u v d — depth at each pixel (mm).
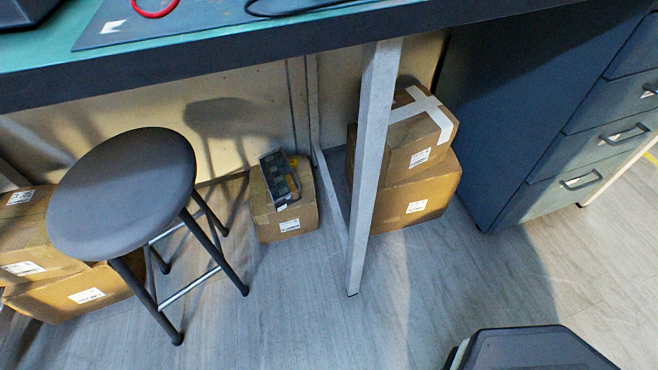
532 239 968
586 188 917
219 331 808
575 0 335
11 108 221
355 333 799
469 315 823
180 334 791
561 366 525
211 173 1098
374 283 885
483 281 883
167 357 771
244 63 257
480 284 877
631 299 842
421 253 944
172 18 251
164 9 253
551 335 558
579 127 613
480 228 960
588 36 545
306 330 806
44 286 704
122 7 269
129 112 839
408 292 866
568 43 582
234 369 751
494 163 844
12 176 806
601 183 951
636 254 928
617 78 537
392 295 861
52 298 740
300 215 907
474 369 526
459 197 1082
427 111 790
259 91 931
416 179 827
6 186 804
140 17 253
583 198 982
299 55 269
